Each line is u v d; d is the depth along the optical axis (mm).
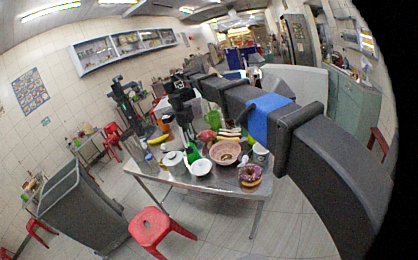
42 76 1808
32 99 1716
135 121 2315
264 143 123
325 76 903
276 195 1000
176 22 5260
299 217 716
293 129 73
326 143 51
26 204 1089
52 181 1026
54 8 1062
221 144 691
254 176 463
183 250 957
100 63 2651
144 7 3093
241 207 1087
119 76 2094
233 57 3836
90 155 2833
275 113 99
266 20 6211
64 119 2329
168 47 4867
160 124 1111
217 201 1248
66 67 2203
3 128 1238
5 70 1056
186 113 529
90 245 872
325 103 1082
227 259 761
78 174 844
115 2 2126
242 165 524
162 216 851
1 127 1196
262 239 764
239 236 880
